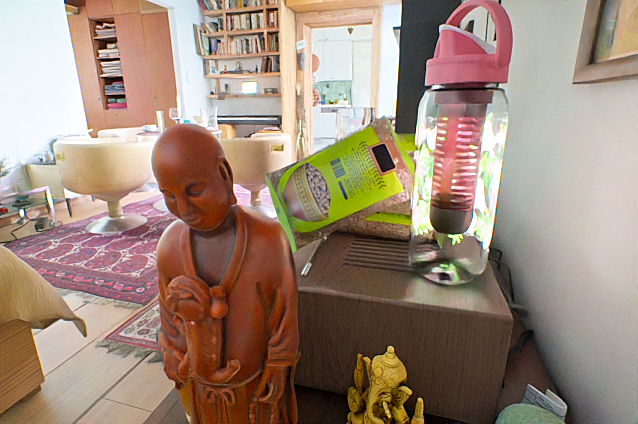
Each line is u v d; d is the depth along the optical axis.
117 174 2.473
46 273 2.010
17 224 2.891
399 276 0.353
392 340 0.320
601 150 0.346
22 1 2.862
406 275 0.355
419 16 1.820
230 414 0.219
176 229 0.208
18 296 1.018
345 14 4.920
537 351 0.470
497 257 0.715
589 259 0.353
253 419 0.221
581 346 0.356
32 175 2.966
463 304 0.303
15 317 1.031
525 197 0.567
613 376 0.300
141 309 1.658
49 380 1.233
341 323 0.331
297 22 5.124
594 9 0.350
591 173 0.362
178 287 0.187
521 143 0.610
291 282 0.215
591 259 0.350
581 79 0.360
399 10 4.733
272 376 0.214
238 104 5.772
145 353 1.362
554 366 0.415
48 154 2.916
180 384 0.239
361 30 7.661
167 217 3.005
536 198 0.517
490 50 0.299
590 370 0.336
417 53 1.870
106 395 1.166
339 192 0.389
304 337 0.348
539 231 0.495
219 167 0.187
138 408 1.116
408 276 0.353
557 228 0.435
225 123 5.425
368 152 0.390
